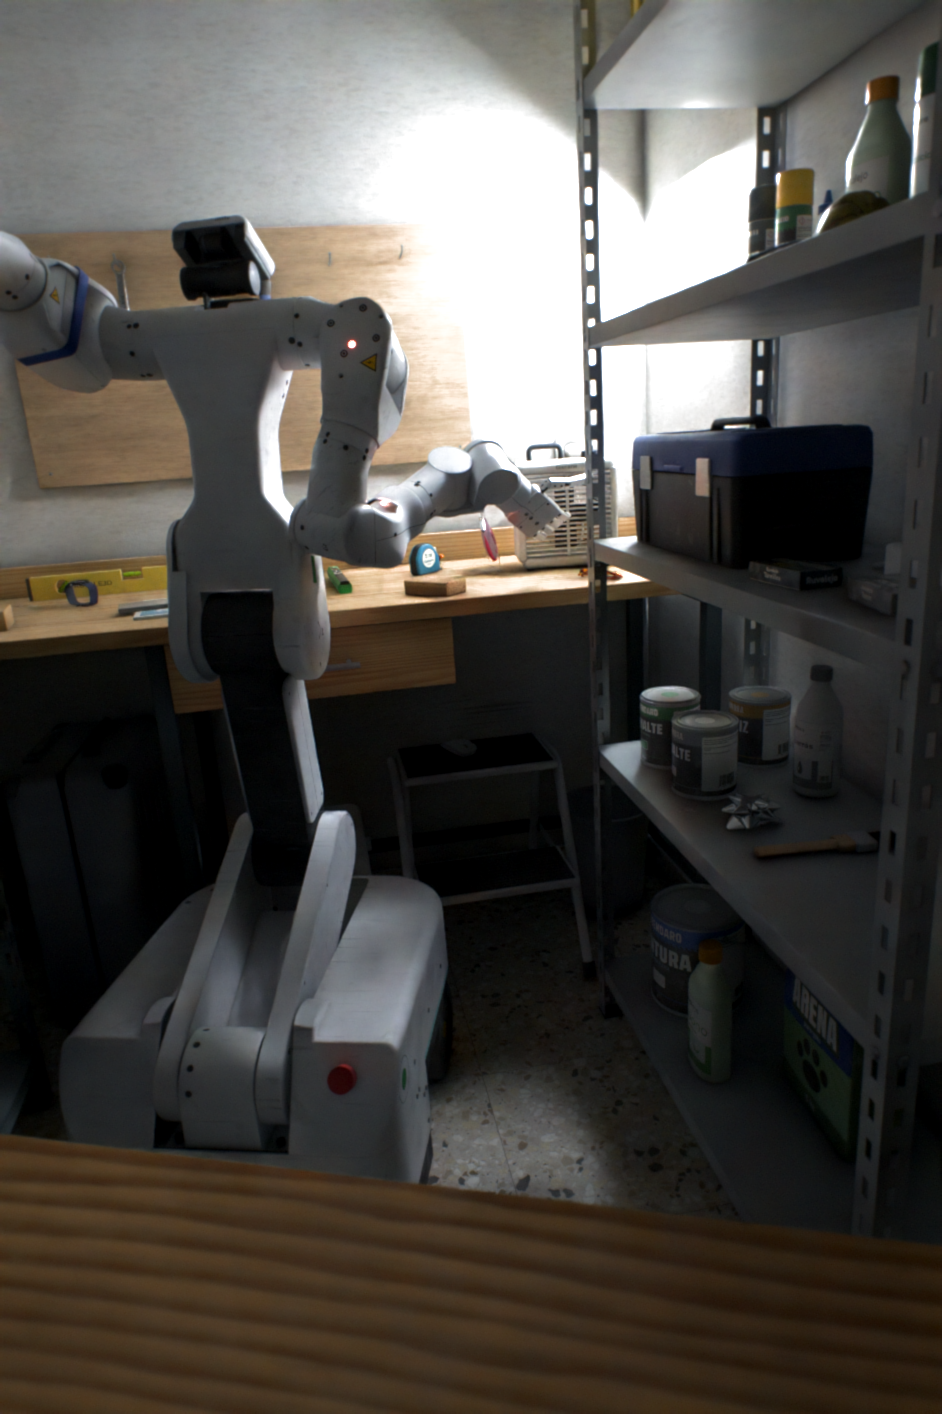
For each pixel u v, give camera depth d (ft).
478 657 7.799
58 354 4.311
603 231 7.037
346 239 6.677
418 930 5.204
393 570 7.084
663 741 5.331
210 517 4.579
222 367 4.436
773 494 3.980
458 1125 5.428
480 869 6.785
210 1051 4.310
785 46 4.162
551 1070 5.841
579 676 8.019
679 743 4.906
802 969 3.448
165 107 6.287
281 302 4.403
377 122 6.550
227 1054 4.290
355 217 6.692
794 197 4.532
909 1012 2.898
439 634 5.813
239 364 4.424
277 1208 1.713
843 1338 1.406
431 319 6.937
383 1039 4.281
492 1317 1.475
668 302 3.963
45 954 6.197
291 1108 4.255
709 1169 4.993
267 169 6.503
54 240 6.340
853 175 3.957
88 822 5.957
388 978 4.761
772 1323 1.437
